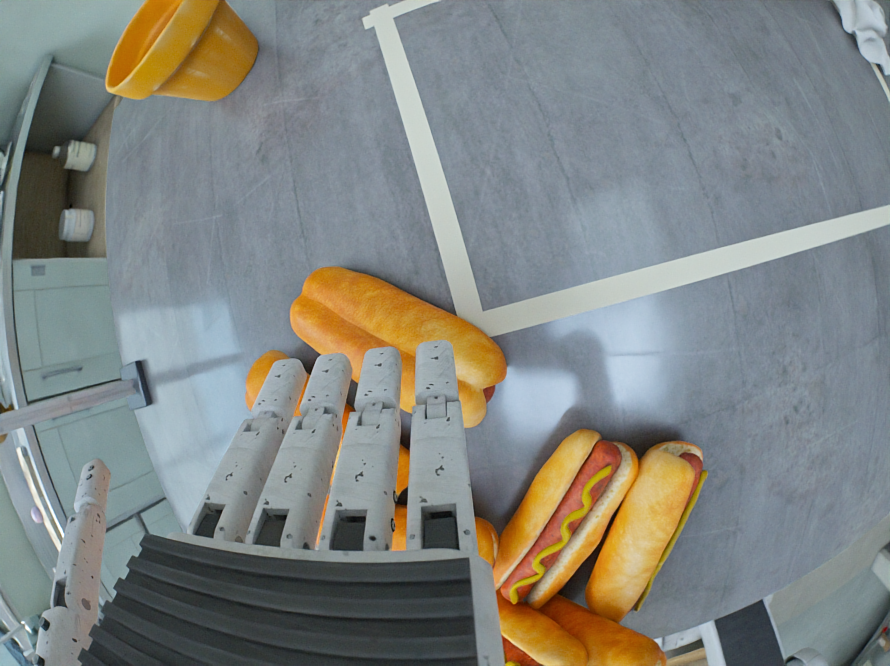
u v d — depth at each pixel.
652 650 0.132
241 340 0.301
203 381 0.322
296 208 0.271
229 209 0.290
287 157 0.269
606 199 0.215
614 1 0.184
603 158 0.211
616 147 0.207
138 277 0.342
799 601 0.715
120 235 0.351
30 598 0.332
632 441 0.227
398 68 0.237
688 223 0.201
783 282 0.183
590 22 0.194
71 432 0.540
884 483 0.141
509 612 0.204
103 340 0.701
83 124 0.749
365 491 0.080
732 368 0.202
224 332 0.306
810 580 0.702
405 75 0.236
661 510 0.169
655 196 0.205
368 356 0.133
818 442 0.179
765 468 0.197
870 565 0.540
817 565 0.174
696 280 0.204
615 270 0.219
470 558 0.057
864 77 0.098
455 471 0.083
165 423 0.355
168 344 0.334
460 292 0.246
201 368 0.321
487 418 0.252
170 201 0.314
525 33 0.209
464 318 0.247
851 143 0.133
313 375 0.127
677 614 0.225
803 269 0.175
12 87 0.308
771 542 0.196
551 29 0.203
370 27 0.237
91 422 0.610
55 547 0.553
